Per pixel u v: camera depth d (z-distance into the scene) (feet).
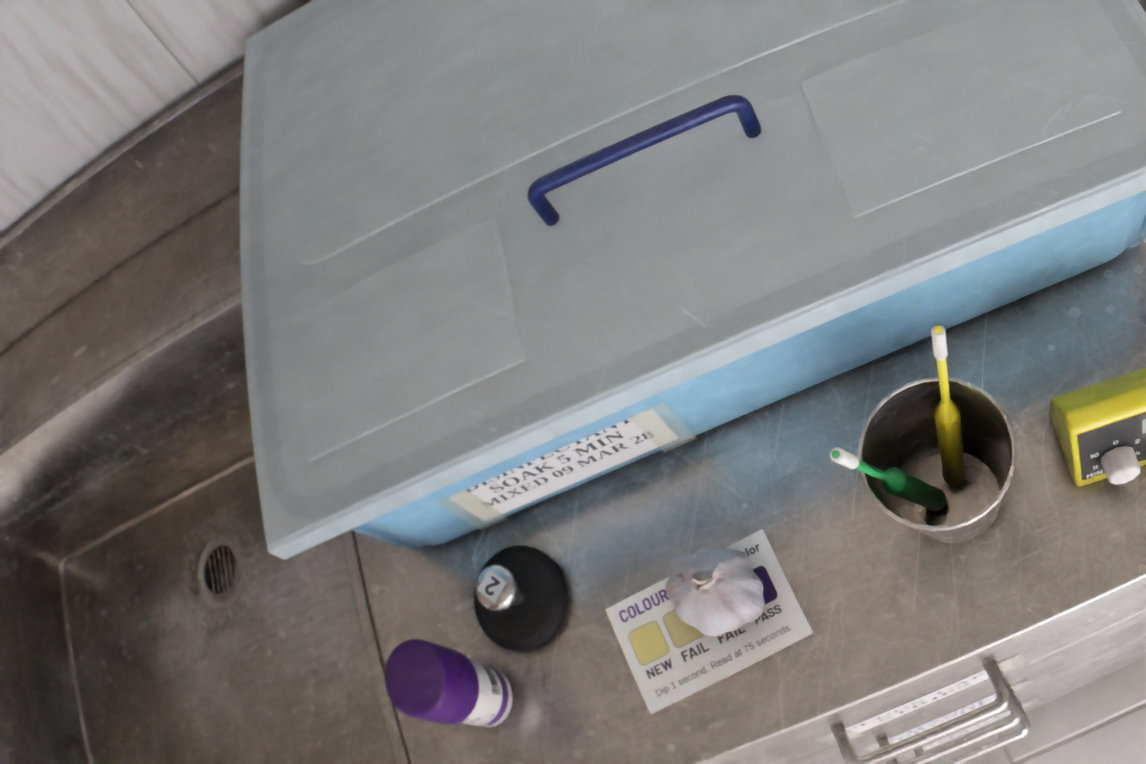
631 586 2.136
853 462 1.789
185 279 2.424
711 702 2.041
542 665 2.054
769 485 2.238
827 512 2.217
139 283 2.417
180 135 2.262
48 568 2.612
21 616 2.331
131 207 2.318
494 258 1.885
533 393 1.778
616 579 2.141
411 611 2.084
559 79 2.056
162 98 2.178
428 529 2.035
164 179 2.333
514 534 2.172
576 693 2.033
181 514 2.836
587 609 2.111
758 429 2.290
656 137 1.866
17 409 2.221
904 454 2.155
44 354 2.306
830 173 1.966
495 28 2.119
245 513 2.857
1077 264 2.378
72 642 2.580
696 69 2.061
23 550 2.478
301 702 2.614
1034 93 2.037
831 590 2.148
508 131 2.004
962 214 1.932
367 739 2.589
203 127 2.297
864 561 2.175
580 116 2.016
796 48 2.087
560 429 1.791
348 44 2.117
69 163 2.088
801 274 1.880
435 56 2.091
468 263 1.880
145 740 2.476
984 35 2.094
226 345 2.491
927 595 2.149
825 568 2.167
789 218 1.927
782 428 2.292
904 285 1.926
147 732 2.490
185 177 2.382
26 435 2.188
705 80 2.056
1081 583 2.164
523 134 2.000
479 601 1.975
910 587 2.155
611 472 2.240
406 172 1.965
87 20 1.822
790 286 1.870
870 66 2.062
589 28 2.111
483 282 1.863
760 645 2.091
